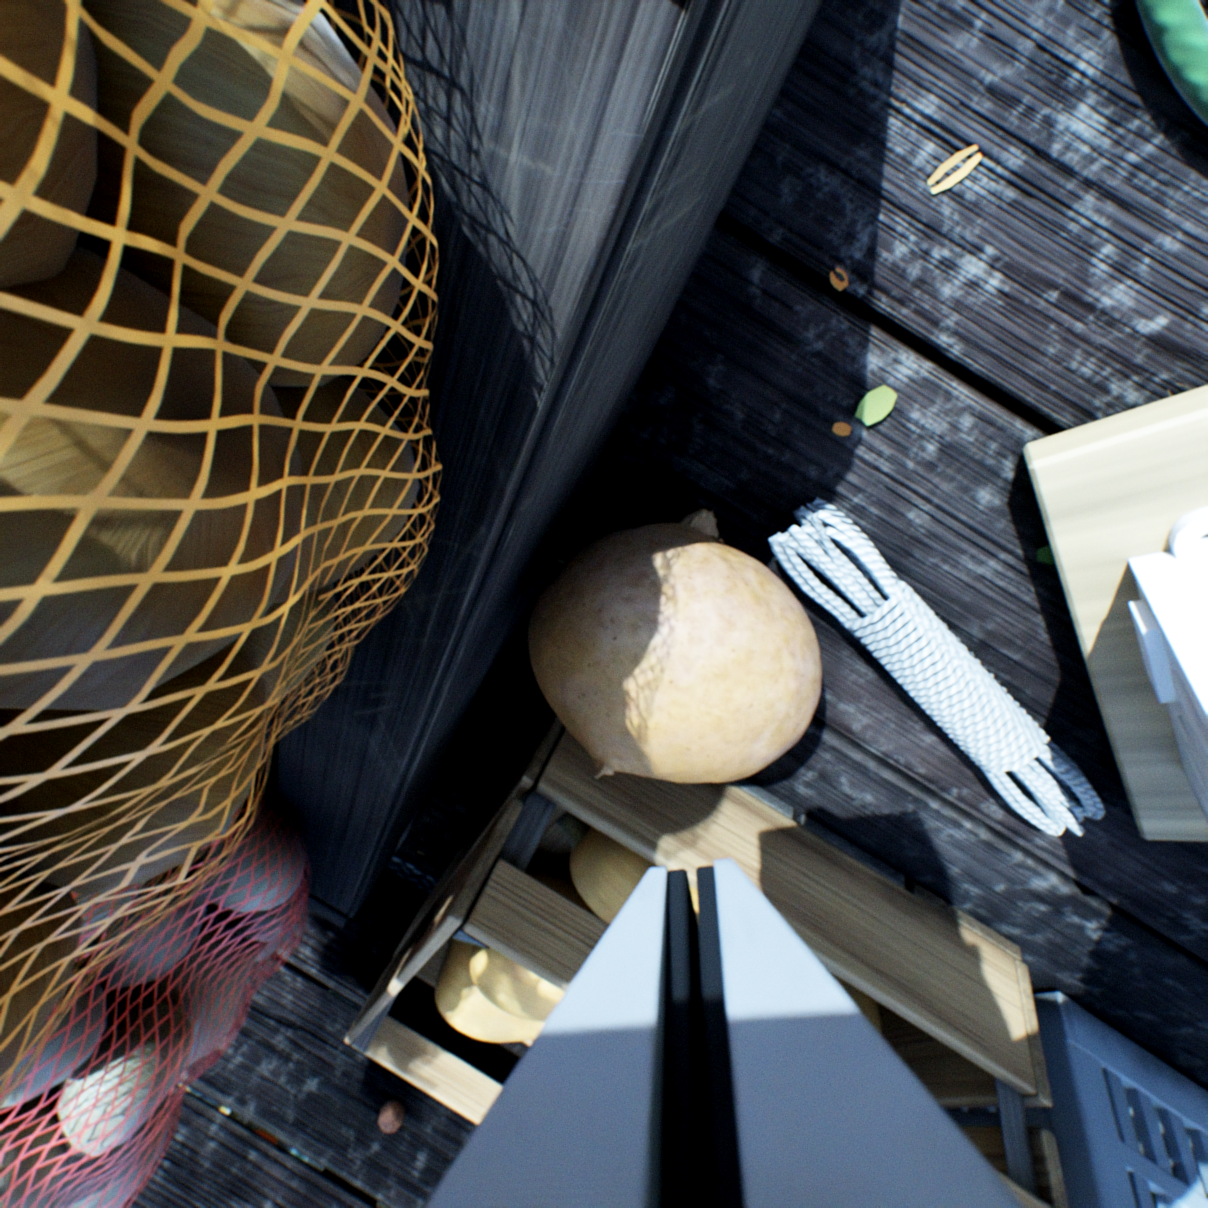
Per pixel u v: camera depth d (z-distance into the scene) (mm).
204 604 71
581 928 277
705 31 94
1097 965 354
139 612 66
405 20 101
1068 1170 326
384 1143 571
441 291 126
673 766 216
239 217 76
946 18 160
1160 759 243
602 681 207
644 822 322
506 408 137
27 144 52
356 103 72
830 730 327
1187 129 158
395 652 211
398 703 231
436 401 143
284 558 86
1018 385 200
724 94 118
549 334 123
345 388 122
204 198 61
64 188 58
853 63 171
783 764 350
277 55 65
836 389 222
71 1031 234
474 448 147
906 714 298
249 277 67
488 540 163
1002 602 247
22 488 57
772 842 344
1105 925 333
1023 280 184
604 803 320
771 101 174
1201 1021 350
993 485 222
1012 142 169
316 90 79
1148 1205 318
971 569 243
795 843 350
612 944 52
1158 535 197
